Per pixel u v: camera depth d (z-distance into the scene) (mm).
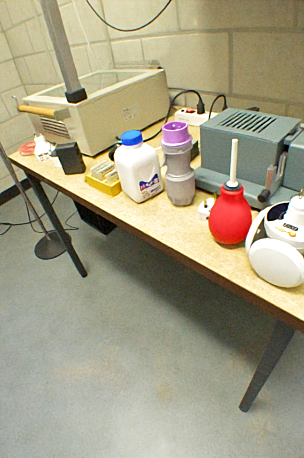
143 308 1212
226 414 845
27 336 1188
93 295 1311
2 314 1302
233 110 545
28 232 1789
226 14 688
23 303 1337
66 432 868
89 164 750
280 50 655
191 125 849
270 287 368
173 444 802
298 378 886
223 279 399
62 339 1154
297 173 438
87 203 618
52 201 2039
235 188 370
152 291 1274
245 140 456
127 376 996
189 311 1165
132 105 790
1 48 1653
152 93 829
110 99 726
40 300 1336
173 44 869
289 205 323
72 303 1294
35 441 851
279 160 450
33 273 1489
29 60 1605
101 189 621
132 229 526
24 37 1480
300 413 800
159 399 917
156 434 832
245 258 414
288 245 314
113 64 1111
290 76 681
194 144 652
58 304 1301
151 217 527
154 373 990
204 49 805
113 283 1348
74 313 1248
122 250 1516
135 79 771
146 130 876
